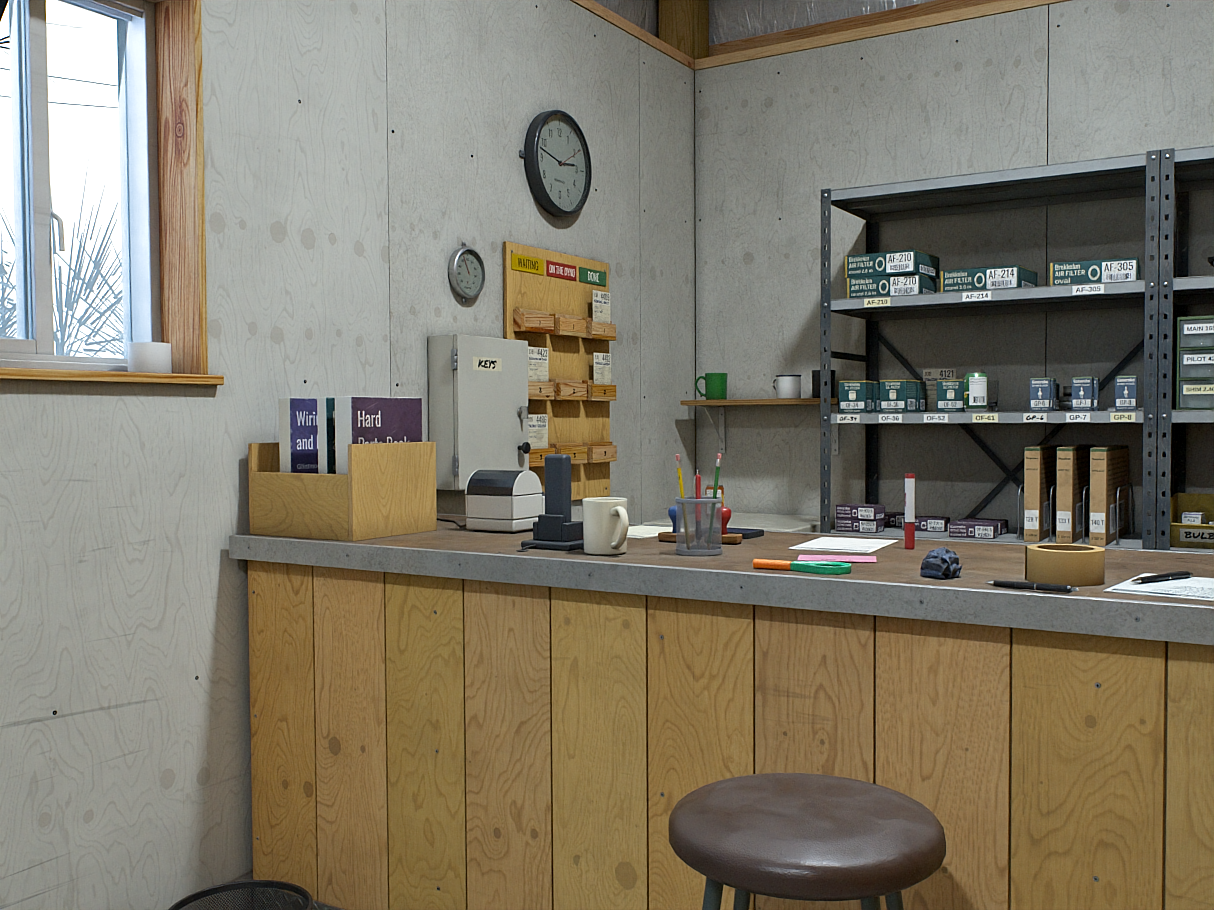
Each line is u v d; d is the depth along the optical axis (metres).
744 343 4.011
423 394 2.843
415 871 2.128
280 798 2.316
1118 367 3.361
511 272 3.126
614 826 1.891
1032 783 1.534
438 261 2.885
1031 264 3.493
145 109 2.290
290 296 2.463
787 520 3.680
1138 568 1.739
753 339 3.992
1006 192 3.302
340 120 2.584
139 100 2.299
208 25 2.269
